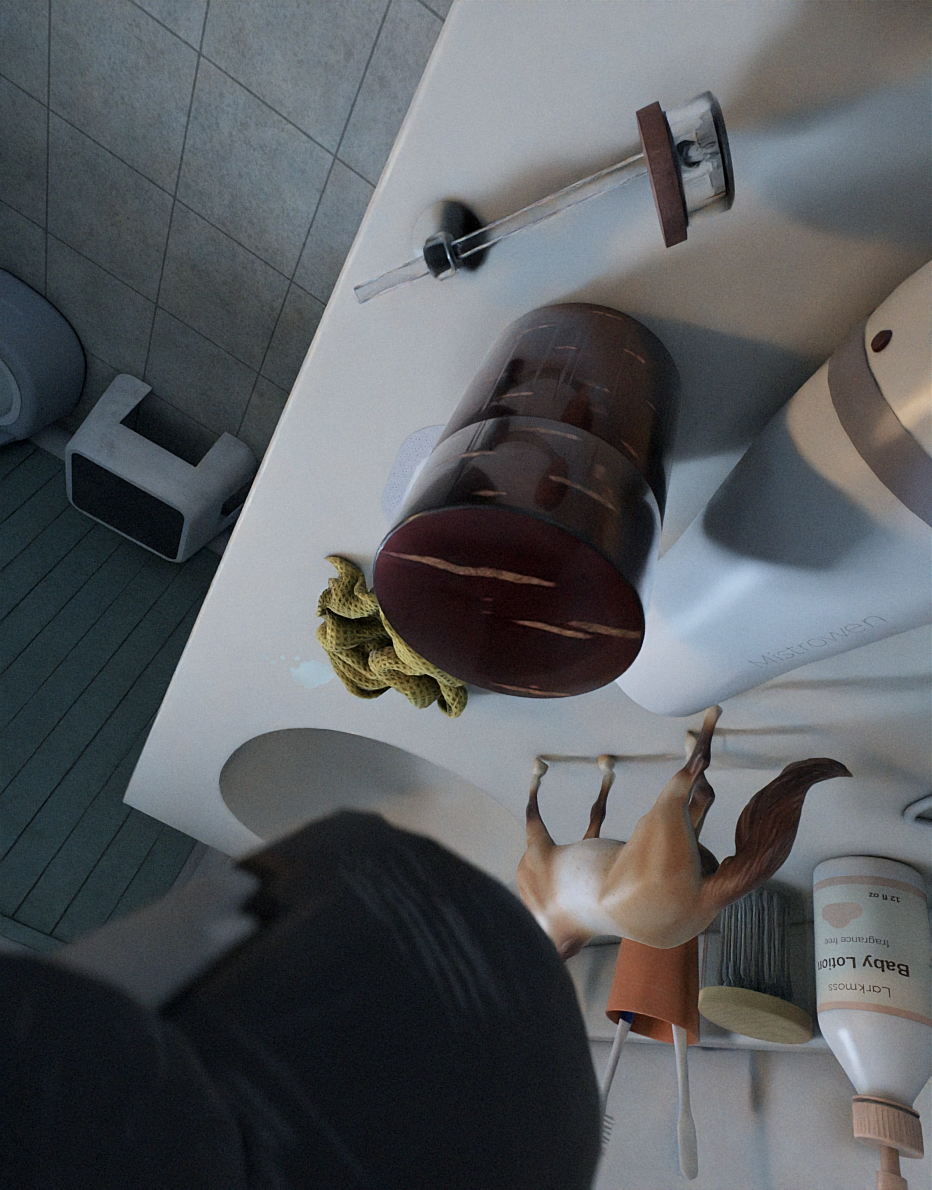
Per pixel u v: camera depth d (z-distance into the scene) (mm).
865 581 188
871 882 428
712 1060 568
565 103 198
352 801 927
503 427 191
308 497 358
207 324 1323
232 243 1180
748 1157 499
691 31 178
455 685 376
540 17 186
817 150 188
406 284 254
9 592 1450
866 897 424
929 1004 381
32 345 1370
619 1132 608
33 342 1371
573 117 200
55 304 1406
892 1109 361
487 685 224
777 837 301
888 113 178
